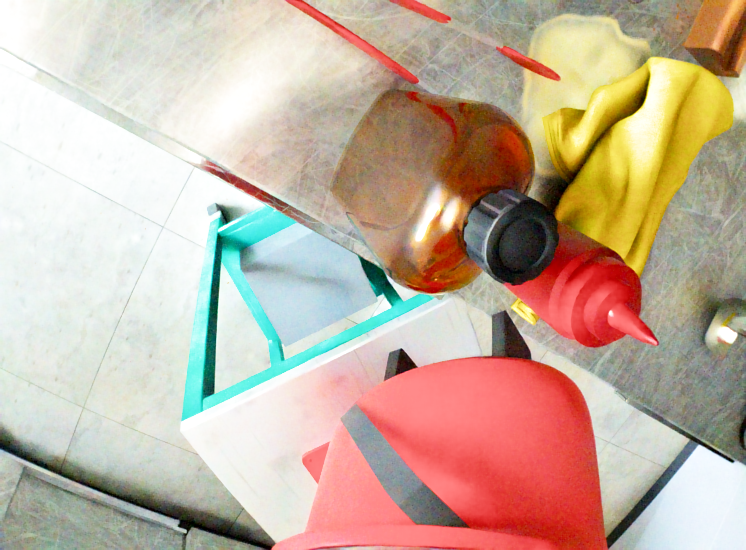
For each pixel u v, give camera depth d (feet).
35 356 4.148
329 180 1.224
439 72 1.182
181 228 4.074
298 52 1.095
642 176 1.246
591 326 0.829
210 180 3.988
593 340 0.873
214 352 2.137
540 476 0.311
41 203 3.701
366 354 1.658
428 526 0.261
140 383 4.492
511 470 0.315
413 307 1.707
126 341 4.313
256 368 4.705
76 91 1.131
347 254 3.358
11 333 4.013
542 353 5.429
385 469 0.299
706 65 1.304
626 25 1.233
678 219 1.518
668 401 1.848
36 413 4.348
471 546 0.250
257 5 1.034
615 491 6.854
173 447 4.827
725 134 1.444
